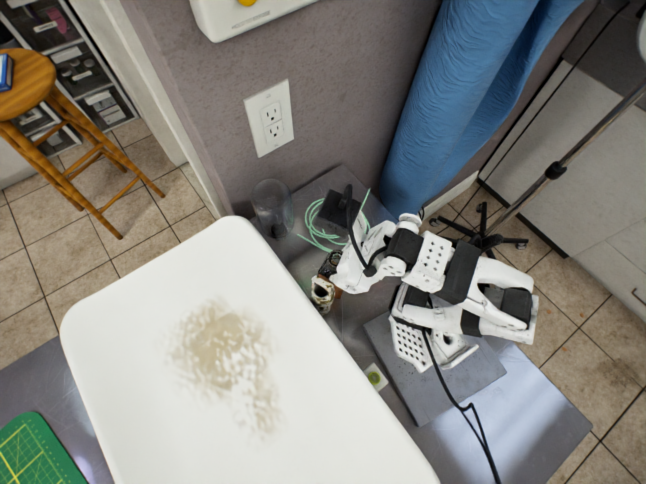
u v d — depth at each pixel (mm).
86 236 1620
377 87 594
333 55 470
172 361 449
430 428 478
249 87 423
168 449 403
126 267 1552
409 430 476
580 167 1236
